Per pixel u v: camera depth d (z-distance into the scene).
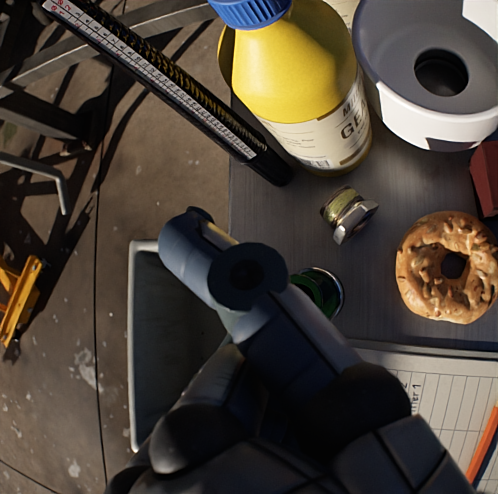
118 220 1.492
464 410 0.260
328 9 0.169
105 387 1.461
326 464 0.056
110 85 1.592
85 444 1.489
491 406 0.252
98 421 1.467
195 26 1.451
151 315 1.102
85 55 0.927
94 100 1.613
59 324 1.577
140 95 1.513
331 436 0.058
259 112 0.205
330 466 0.054
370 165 0.312
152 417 1.078
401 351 0.287
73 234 1.580
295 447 0.108
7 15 1.104
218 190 1.344
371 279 0.305
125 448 1.409
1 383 1.736
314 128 0.215
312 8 0.160
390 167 0.306
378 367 0.066
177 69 0.162
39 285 1.643
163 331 1.143
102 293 1.495
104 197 1.530
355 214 0.277
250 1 0.131
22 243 1.714
